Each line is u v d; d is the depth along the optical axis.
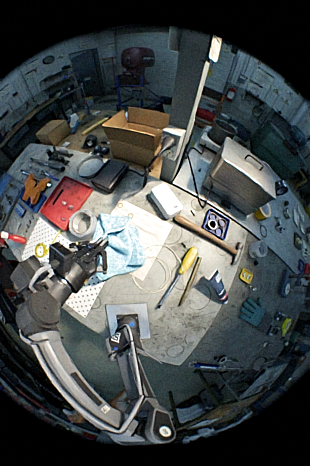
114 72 1.495
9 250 1.349
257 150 1.557
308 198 1.550
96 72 1.414
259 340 0.360
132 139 0.491
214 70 0.742
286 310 0.383
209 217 0.492
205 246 0.478
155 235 0.485
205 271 0.457
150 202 0.515
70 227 0.447
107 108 2.085
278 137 0.948
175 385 0.946
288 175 1.365
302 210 0.539
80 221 0.498
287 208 0.492
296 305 0.377
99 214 0.477
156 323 0.415
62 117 1.801
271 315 0.391
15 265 0.897
